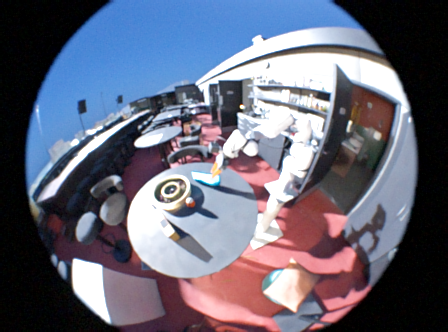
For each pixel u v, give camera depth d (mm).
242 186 689
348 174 1862
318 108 1305
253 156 2832
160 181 701
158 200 610
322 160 1123
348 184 1610
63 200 628
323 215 1265
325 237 968
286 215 1438
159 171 2531
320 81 1014
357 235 563
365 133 1724
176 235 406
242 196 625
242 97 3764
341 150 1759
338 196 1458
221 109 3761
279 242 1127
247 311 458
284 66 1619
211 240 427
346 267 423
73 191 925
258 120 2363
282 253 995
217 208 570
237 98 3693
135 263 848
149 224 477
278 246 1085
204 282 798
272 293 422
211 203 598
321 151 984
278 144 1936
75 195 775
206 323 332
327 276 498
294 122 545
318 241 966
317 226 1154
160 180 769
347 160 1629
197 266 328
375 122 1179
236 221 500
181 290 685
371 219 413
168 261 334
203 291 702
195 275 295
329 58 709
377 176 536
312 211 1385
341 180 1764
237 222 495
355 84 558
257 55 1927
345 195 1416
